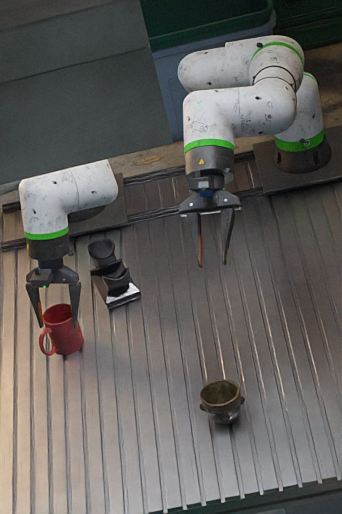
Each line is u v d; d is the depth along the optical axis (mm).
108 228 3897
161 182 4018
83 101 1109
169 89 5599
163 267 3705
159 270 3699
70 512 3116
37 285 3372
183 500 3061
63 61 1119
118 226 3894
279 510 3761
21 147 1105
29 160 1100
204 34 5455
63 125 1105
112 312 3631
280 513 3752
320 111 3777
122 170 5687
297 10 5962
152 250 3796
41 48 1111
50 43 1109
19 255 3908
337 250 3583
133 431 3250
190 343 3442
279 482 3032
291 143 3796
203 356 3393
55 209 3343
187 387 3340
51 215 3343
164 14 5788
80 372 3464
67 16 1097
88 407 3352
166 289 3630
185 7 5775
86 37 1108
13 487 3212
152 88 1102
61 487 3166
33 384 3486
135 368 3419
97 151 1093
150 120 1094
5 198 5738
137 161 5705
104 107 1104
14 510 3163
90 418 3320
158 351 3448
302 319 3419
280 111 2947
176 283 3639
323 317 3396
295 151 3808
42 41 1108
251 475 3052
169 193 3965
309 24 6001
